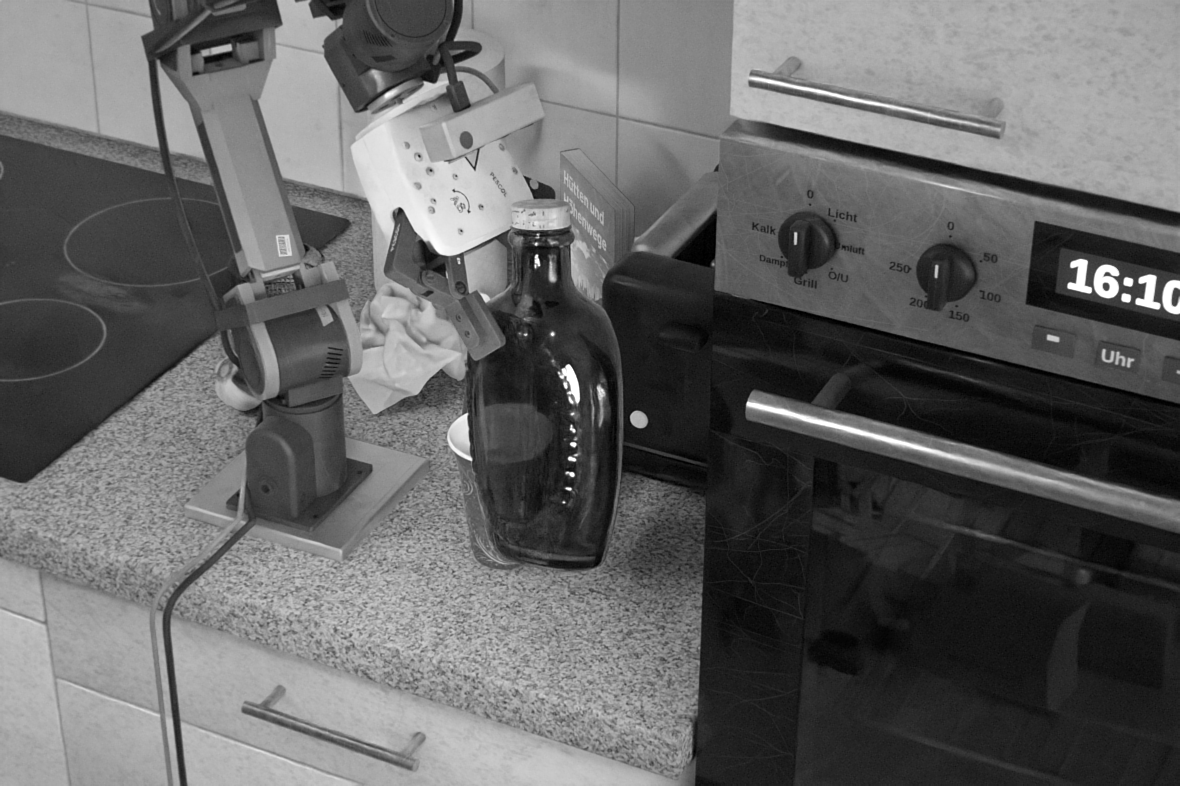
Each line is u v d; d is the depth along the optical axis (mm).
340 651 1831
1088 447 1477
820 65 1457
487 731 1856
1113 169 1403
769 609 1650
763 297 1533
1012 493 1518
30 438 2035
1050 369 1464
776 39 1462
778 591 1639
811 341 1532
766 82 1436
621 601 1855
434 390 2115
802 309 1524
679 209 2005
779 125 1505
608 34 2202
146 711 2032
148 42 1880
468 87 2122
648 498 1975
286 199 1905
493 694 1779
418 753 1903
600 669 1784
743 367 1565
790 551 1619
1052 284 1435
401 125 1594
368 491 1958
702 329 1891
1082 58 1379
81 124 2545
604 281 1918
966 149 1440
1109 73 1376
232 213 1889
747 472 1604
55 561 1933
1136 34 1357
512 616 1838
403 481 1971
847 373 1531
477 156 1623
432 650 1801
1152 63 1361
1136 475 1471
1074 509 1503
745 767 1729
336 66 1613
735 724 1714
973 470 1450
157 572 1884
